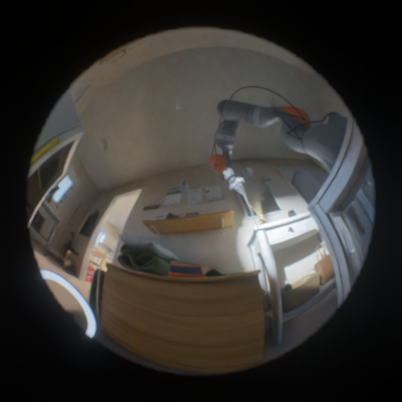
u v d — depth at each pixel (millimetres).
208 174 1739
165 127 1484
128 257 550
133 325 173
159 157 1897
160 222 910
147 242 525
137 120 1299
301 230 496
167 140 1664
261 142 1653
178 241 985
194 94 1089
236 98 1107
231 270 705
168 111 1278
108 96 737
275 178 1369
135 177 2186
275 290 316
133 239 570
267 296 428
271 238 539
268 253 472
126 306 247
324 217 132
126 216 3308
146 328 176
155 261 481
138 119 1290
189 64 641
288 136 324
